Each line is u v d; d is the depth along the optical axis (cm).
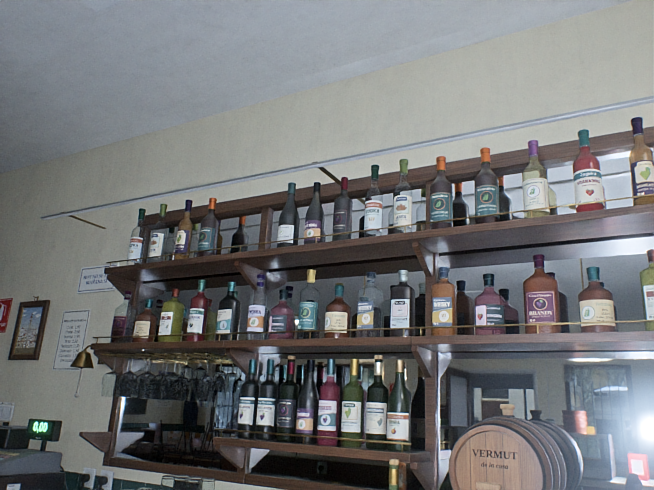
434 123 226.4
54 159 357.0
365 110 245.5
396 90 240.3
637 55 194.0
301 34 230.6
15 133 330.2
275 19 222.6
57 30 236.2
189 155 294.3
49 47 247.9
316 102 260.9
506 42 220.6
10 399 310.6
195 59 250.9
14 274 342.9
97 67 260.8
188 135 299.3
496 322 175.4
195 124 299.0
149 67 258.6
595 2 203.3
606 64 198.5
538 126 204.4
